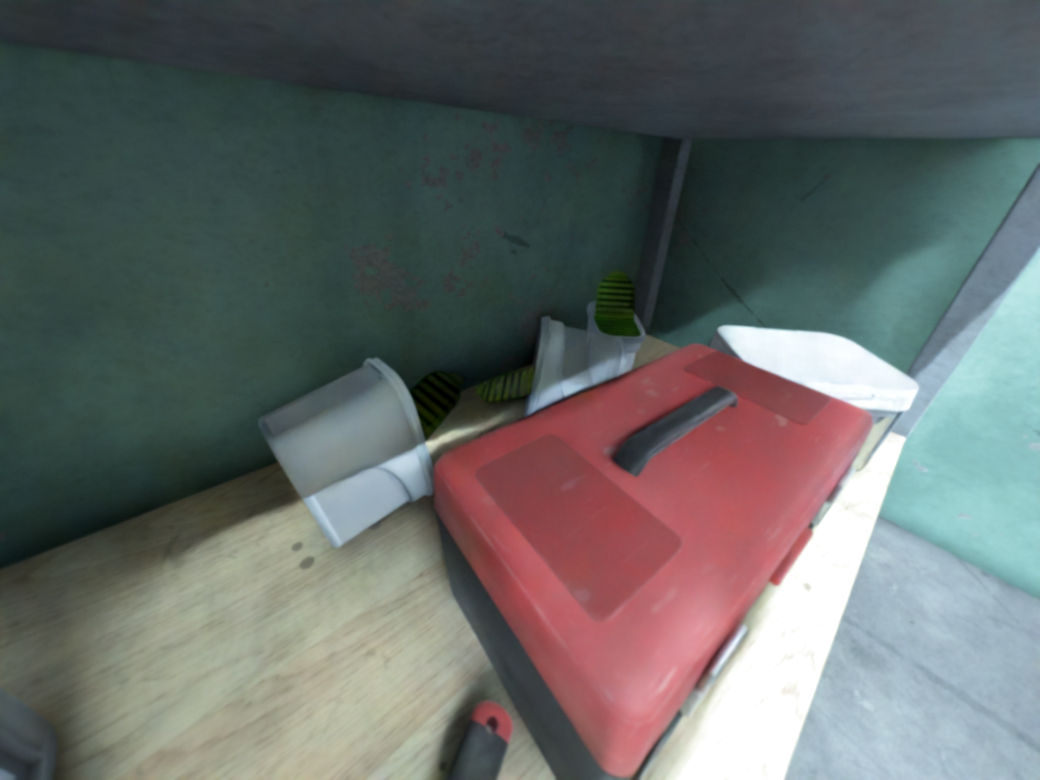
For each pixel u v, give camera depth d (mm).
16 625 326
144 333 409
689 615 192
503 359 804
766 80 240
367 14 161
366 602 355
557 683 196
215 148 389
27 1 167
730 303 882
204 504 444
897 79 222
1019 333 571
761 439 321
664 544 225
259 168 418
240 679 300
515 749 271
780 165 736
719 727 287
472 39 188
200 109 371
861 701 501
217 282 433
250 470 543
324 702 290
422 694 297
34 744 242
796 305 782
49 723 256
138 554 386
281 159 427
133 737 268
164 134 362
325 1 150
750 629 350
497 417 619
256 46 223
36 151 318
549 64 229
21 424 375
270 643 322
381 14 161
